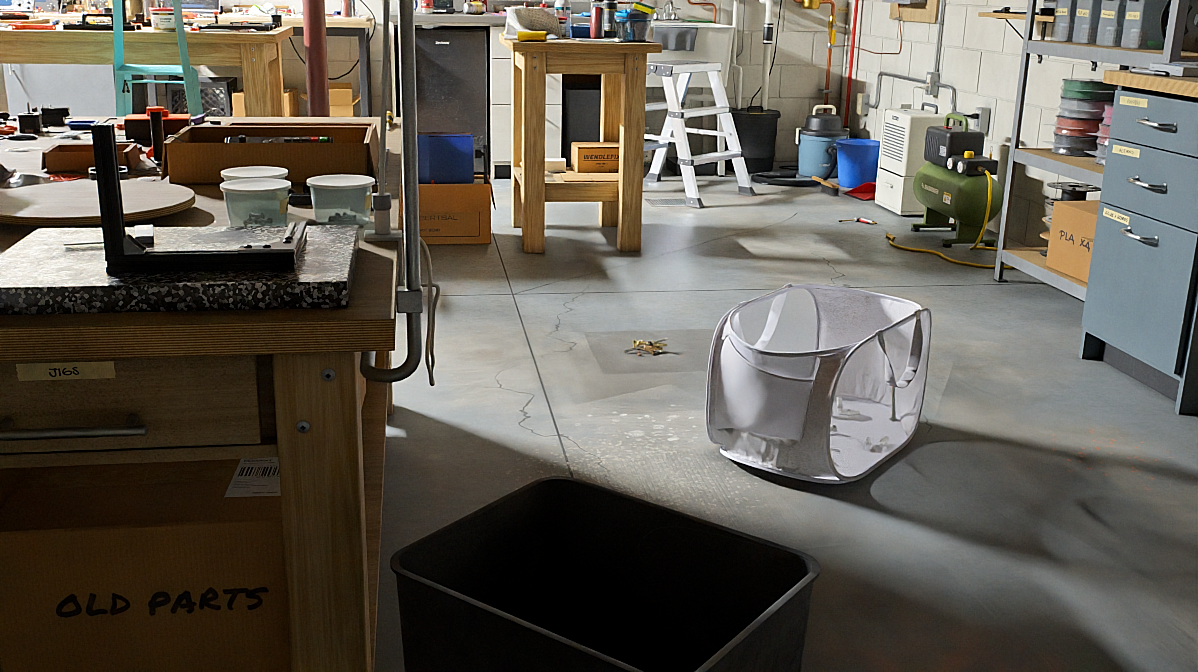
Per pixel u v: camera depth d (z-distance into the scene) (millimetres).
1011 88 5286
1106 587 2244
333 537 1338
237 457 1304
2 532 1395
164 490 1516
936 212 5444
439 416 3042
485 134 6537
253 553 1454
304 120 2857
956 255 4984
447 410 3085
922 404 3000
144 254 1270
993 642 2047
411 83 1306
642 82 4727
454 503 2542
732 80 7259
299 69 6849
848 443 2913
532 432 2948
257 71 4489
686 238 5202
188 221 1682
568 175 5024
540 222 4829
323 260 1344
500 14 6401
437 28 6399
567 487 1323
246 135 2176
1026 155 4317
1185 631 2094
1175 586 2253
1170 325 3162
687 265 4709
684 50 6556
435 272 4514
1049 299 4311
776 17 7188
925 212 5446
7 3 5936
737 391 2670
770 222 5587
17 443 1255
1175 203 3129
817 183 6602
